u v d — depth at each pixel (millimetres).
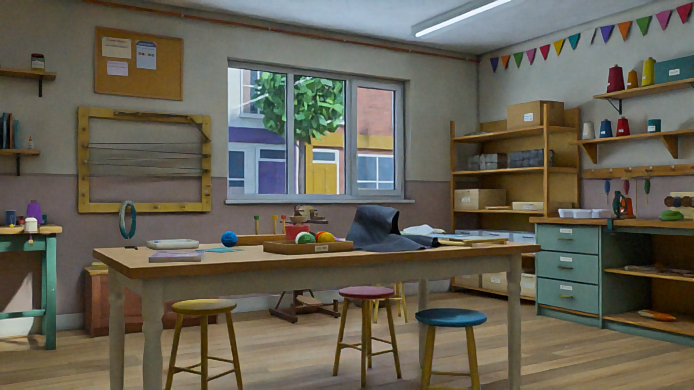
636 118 4781
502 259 2692
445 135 6132
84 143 4247
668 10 4537
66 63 4329
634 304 4506
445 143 6131
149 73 4618
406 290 5858
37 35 4235
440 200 6094
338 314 4717
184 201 4760
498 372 3239
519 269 2715
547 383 3040
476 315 2448
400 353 3645
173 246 2468
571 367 3331
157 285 1895
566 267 4571
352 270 2289
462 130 6249
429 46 5986
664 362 3427
